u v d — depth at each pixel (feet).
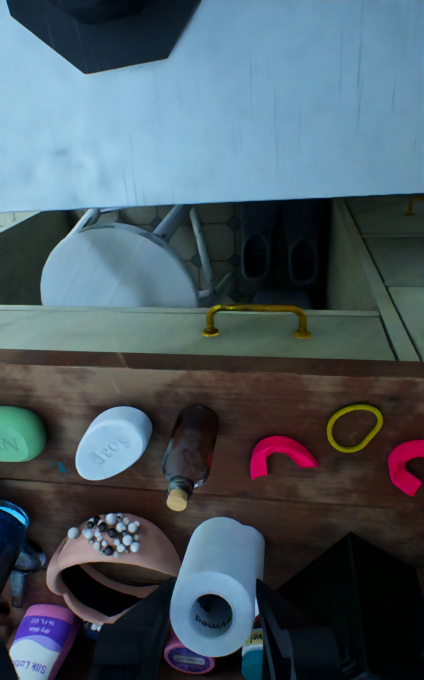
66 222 4.098
